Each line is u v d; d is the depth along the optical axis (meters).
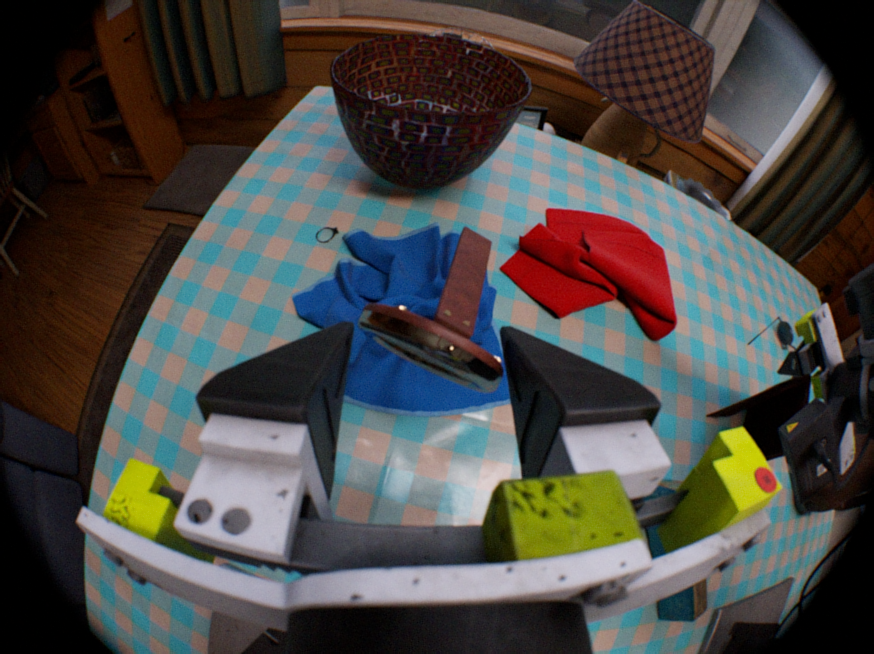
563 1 4.609
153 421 0.254
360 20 0.847
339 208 0.376
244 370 0.078
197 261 0.329
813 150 0.522
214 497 0.052
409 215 0.381
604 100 0.696
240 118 1.263
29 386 0.765
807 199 0.674
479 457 0.284
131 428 0.245
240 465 0.060
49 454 0.544
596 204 0.431
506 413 0.303
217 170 1.233
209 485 0.054
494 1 3.060
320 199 0.379
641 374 0.334
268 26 0.773
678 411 0.320
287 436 0.064
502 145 0.457
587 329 0.348
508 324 0.339
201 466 0.058
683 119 0.512
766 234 0.911
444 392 0.303
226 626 0.176
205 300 0.312
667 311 0.327
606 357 0.337
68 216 1.159
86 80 0.662
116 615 0.144
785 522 0.261
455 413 0.297
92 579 0.154
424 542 0.055
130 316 1.003
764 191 0.834
